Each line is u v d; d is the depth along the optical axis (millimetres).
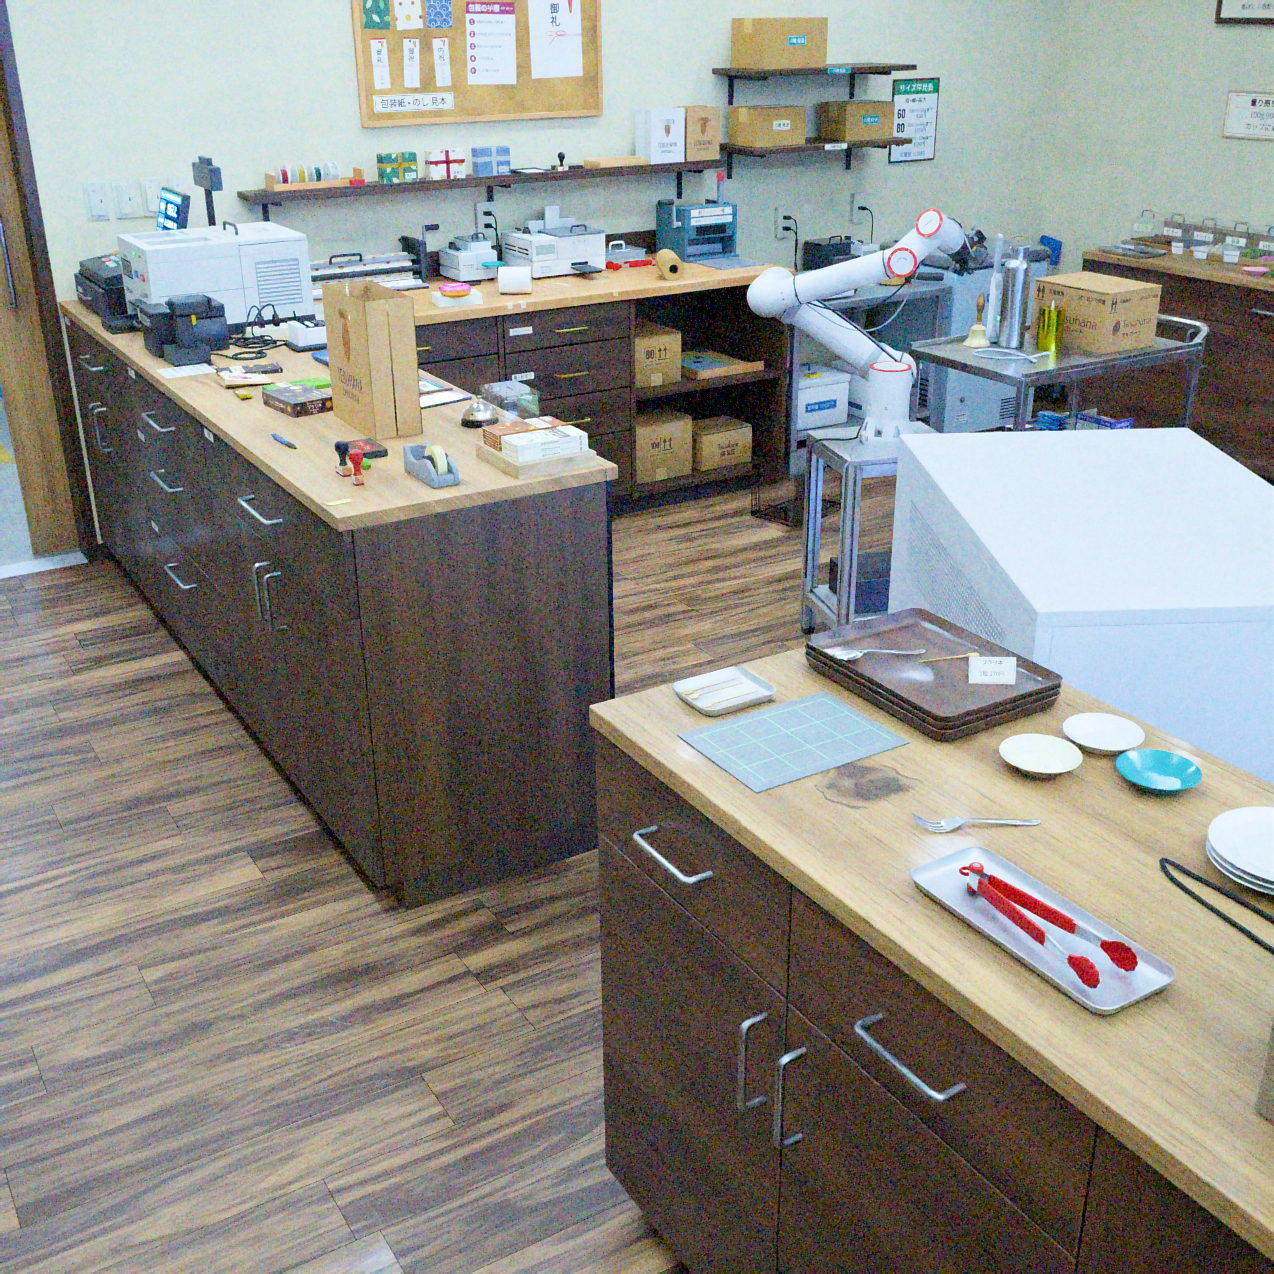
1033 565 2347
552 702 3103
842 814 1698
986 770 1791
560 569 2997
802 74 5529
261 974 2897
